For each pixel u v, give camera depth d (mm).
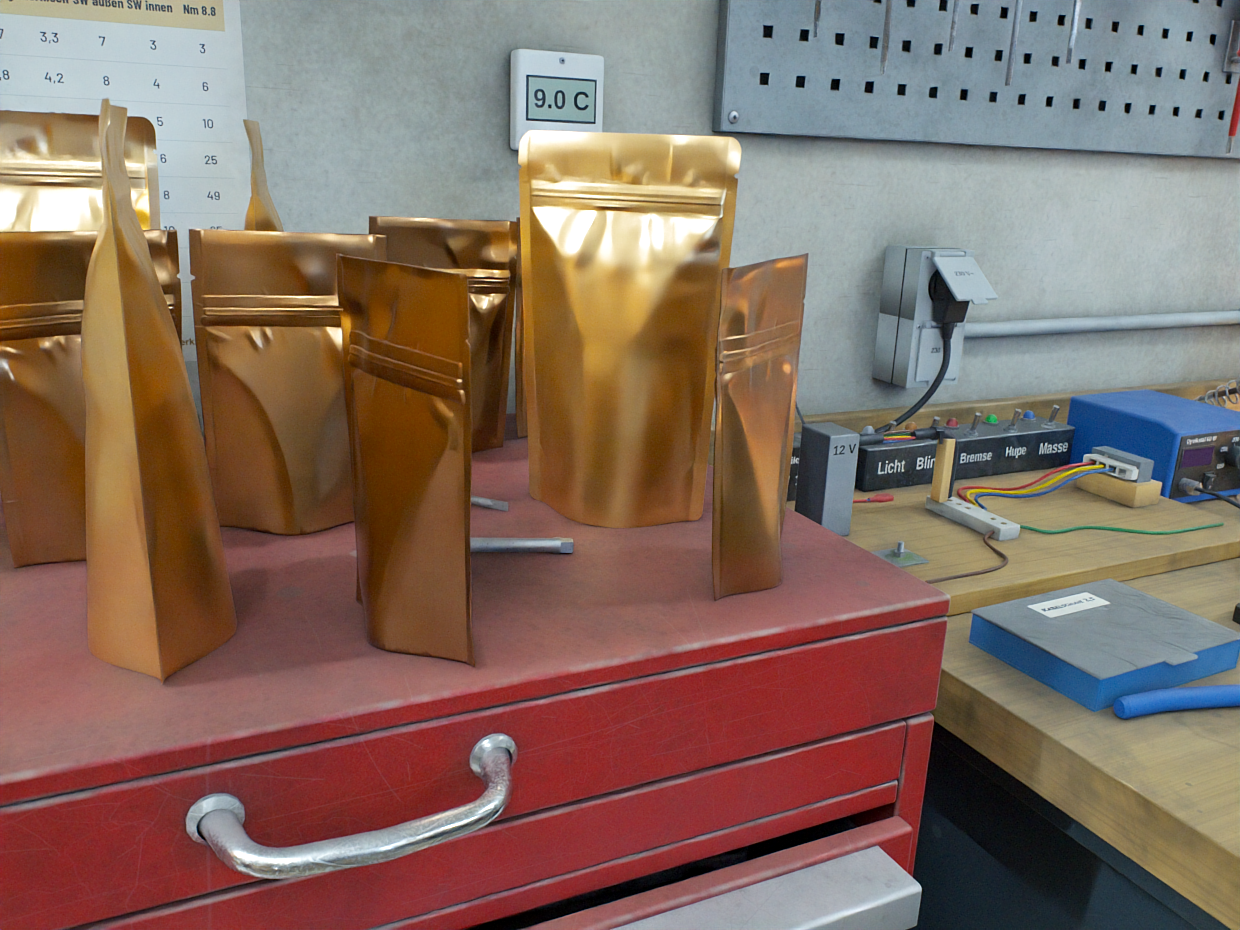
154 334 391
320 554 554
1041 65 1023
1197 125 1141
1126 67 1072
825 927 481
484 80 804
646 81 863
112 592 418
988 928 756
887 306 1025
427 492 426
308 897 416
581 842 470
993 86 1004
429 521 429
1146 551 841
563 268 593
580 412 604
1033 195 1083
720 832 508
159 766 374
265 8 725
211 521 438
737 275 469
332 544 568
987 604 761
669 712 472
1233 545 876
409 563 439
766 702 496
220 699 406
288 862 362
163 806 379
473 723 428
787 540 601
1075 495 981
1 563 526
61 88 686
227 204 749
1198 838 514
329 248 556
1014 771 622
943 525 884
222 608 449
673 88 875
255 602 493
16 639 448
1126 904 643
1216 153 1167
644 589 525
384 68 770
